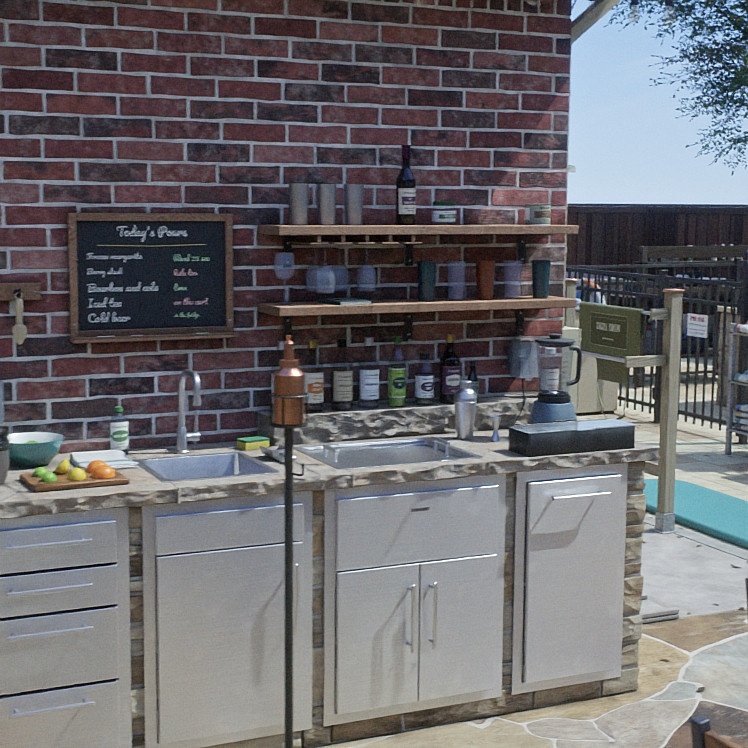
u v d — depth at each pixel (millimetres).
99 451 4641
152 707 4284
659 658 5478
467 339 5384
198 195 4842
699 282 10740
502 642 4823
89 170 4667
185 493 4215
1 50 4499
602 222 18549
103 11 4623
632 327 7572
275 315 4818
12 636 4007
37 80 4560
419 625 4637
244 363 4994
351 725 4597
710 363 15545
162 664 4257
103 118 4666
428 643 4658
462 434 5076
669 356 7425
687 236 18088
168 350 4870
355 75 5039
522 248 5425
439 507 4614
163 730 4286
